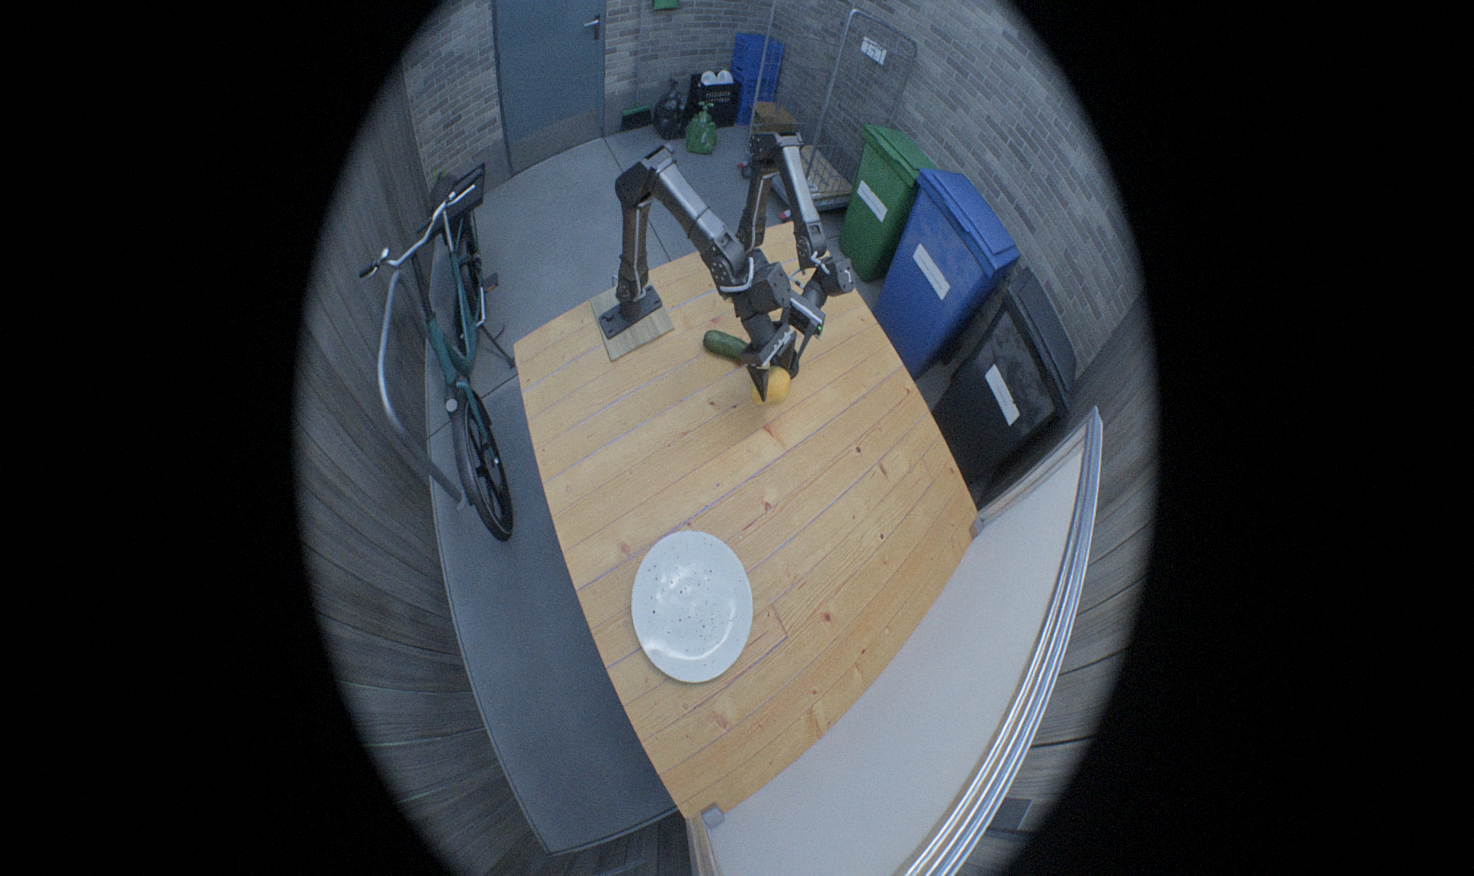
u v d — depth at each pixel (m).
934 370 2.276
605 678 1.323
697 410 0.947
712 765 0.638
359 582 0.547
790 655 0.758
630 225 0.743
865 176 1.998
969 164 1.637
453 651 1.078
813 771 0.565
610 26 1.923
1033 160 1.140
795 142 0.755
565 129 2.463
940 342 1.785
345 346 0.666
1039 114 0.928
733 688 0.715
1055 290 1.341
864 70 2.021
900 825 0.267
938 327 1.746
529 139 2.291
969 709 0.355
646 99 2.710
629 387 0.940
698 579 0.787
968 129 1.508
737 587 0.787
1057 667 0.225
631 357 0.974
